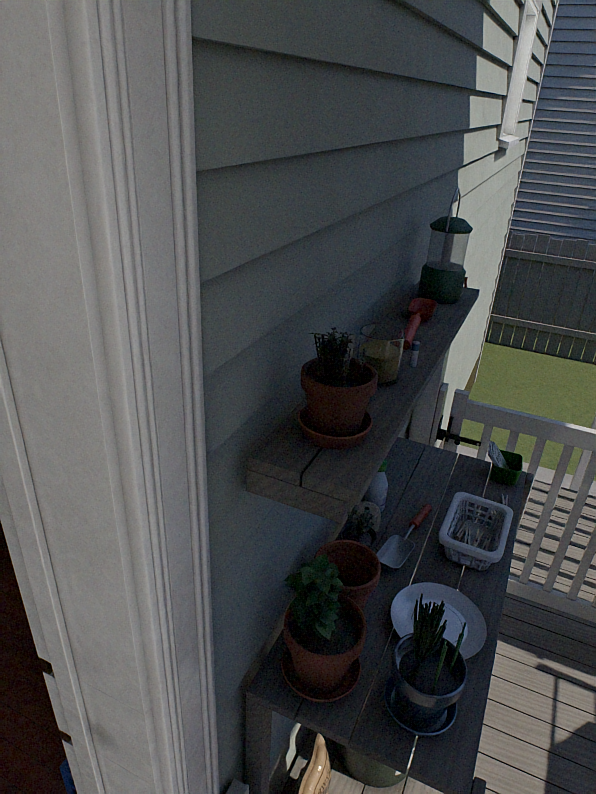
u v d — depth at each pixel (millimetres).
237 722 1055
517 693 1958
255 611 1001
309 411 809
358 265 1057
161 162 454
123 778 812
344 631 1016
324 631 978
